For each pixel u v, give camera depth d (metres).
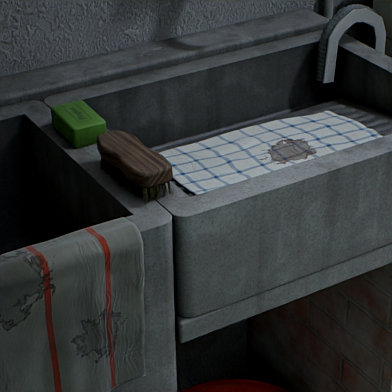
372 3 1.980
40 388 1.318
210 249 1.367
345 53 1.796
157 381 1.451
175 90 1.702
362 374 1.954
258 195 1.362
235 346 2.350
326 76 1.804
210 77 1.729
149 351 1.408
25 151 1.601
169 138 1.747
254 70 1.775
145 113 1.692
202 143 1.657
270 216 1.397
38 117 1.553
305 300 2.049
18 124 1.568
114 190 1.365
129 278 1.300
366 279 1.827
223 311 1.452
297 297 1.530
